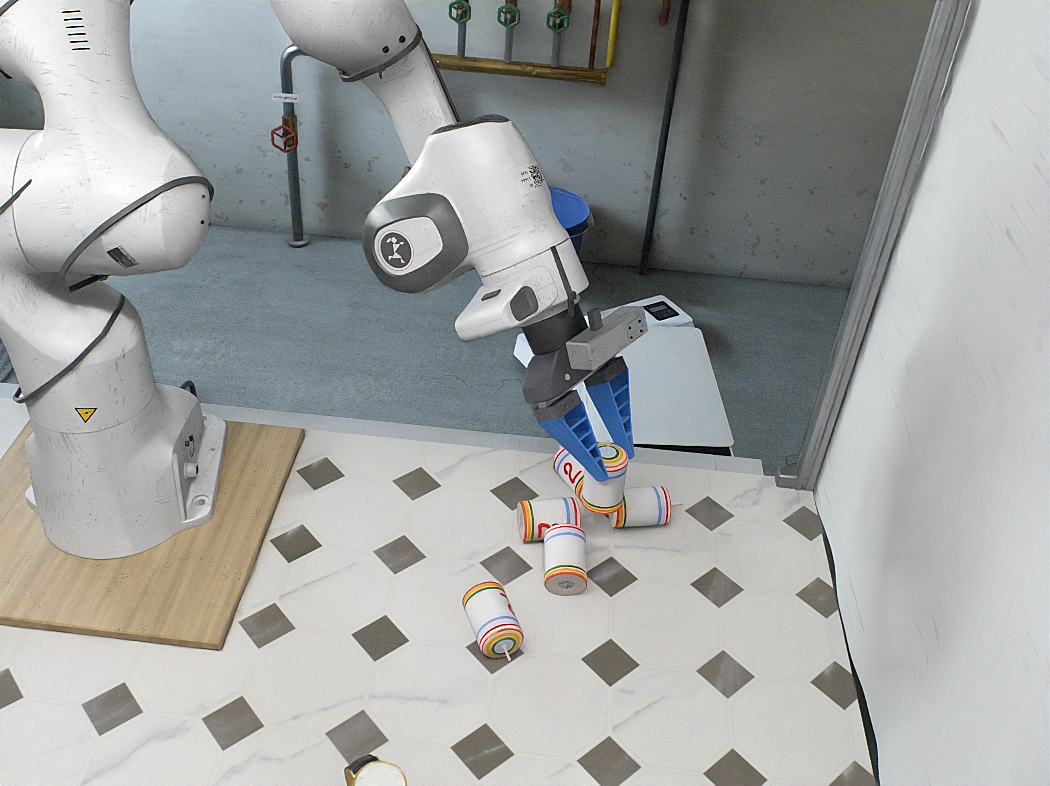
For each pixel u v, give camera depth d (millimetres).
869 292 934
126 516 917
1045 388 613
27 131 757
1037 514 601
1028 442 629
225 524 975
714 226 3072
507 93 2874
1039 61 654
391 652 882
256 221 3198
